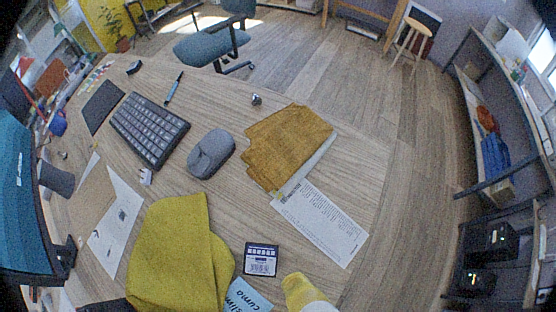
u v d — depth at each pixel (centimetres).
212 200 30.5
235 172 32.5
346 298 82.2
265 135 33.0
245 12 85.4
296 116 34.9
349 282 86.0
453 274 78.9
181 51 92.3
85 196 29.2
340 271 26.0
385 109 132.3
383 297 80.3
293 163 30.9
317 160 32.4
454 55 133.4
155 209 27.0
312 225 29.0
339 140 35.1
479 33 80.3
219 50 90.0
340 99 134.3
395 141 120.7
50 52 131.5
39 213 9.4
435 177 109.5
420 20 136.5
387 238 94.8
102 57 58.5
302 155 31.6
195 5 87.5
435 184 107.4
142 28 210.1
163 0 207.9
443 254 86.5
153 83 43.0
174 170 32.6
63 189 25.9
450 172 111.0
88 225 26.4
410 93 142.7
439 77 161.7
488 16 58.1
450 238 90.5
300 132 33.7
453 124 131.4
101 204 28.8
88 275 21.6
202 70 43.7
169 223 26.6
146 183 30.3
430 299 74.5
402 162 114.2
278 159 31.6
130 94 40.0
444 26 120.8
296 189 31.3
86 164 32.9
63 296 16.9
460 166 113.1
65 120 41.3
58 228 24.5
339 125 36.5
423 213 99.5
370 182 31.8
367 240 95.1
